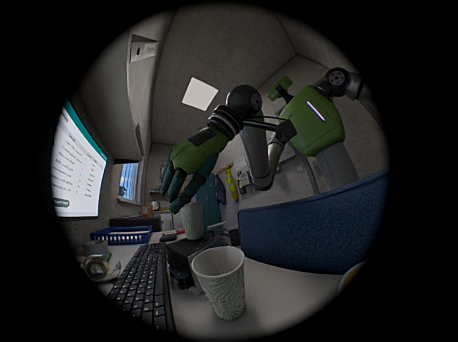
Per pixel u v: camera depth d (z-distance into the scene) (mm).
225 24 381
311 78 617
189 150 118
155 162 2176
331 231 80
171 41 478
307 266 91
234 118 127
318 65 460
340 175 194
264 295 71
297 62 683
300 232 130
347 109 381
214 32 479
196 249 152
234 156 1981
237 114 126
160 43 415
